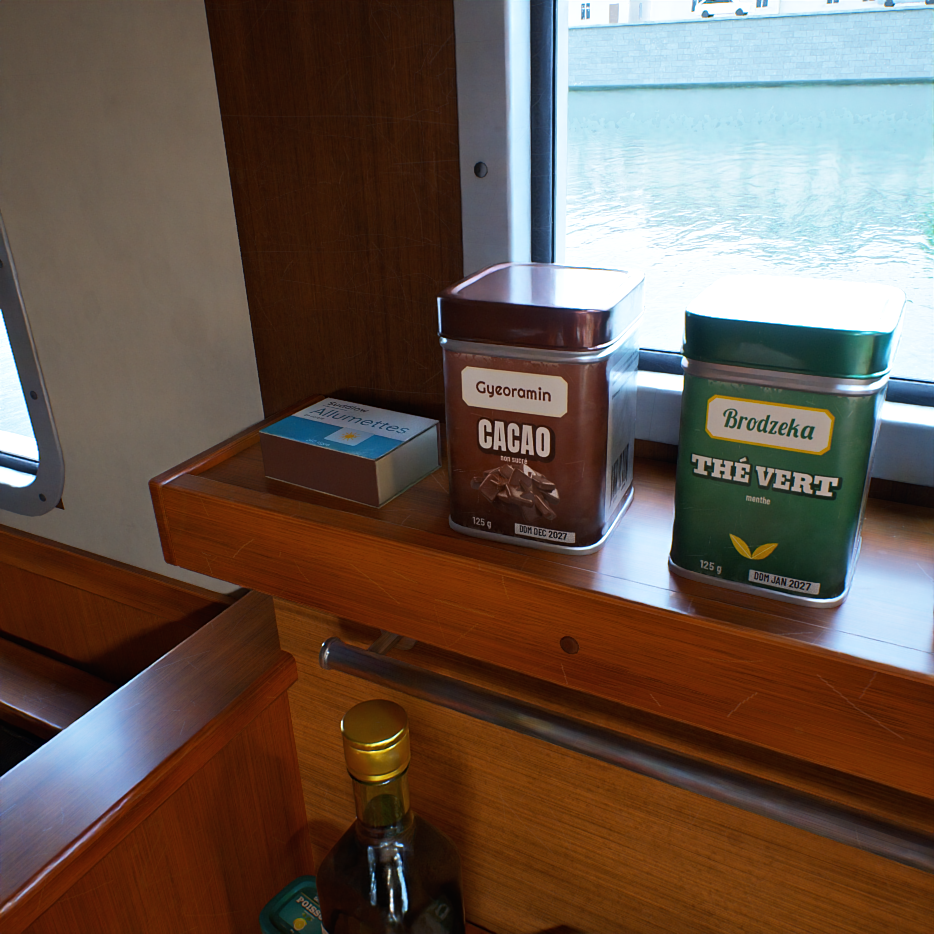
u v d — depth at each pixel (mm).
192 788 536
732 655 338
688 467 357
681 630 345
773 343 318
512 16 430
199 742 517
